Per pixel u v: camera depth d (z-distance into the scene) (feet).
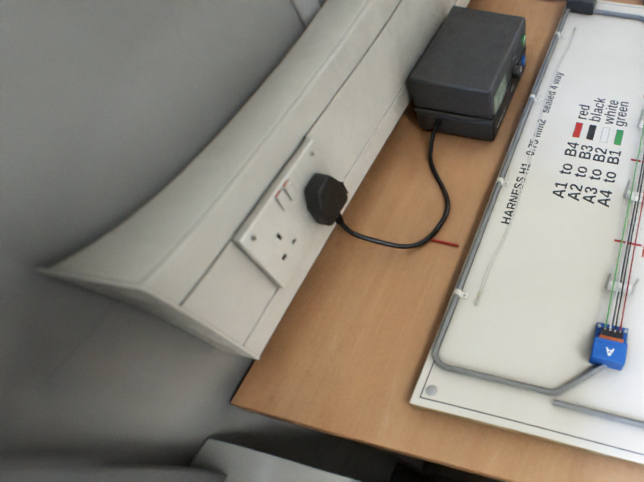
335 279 1.853
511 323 1.697
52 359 1.170
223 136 1.338
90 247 1.133
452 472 3.641
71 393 1.216
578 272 1.812
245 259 1.356
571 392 1.568
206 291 1.242
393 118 2.052
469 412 1.531
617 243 1.883
